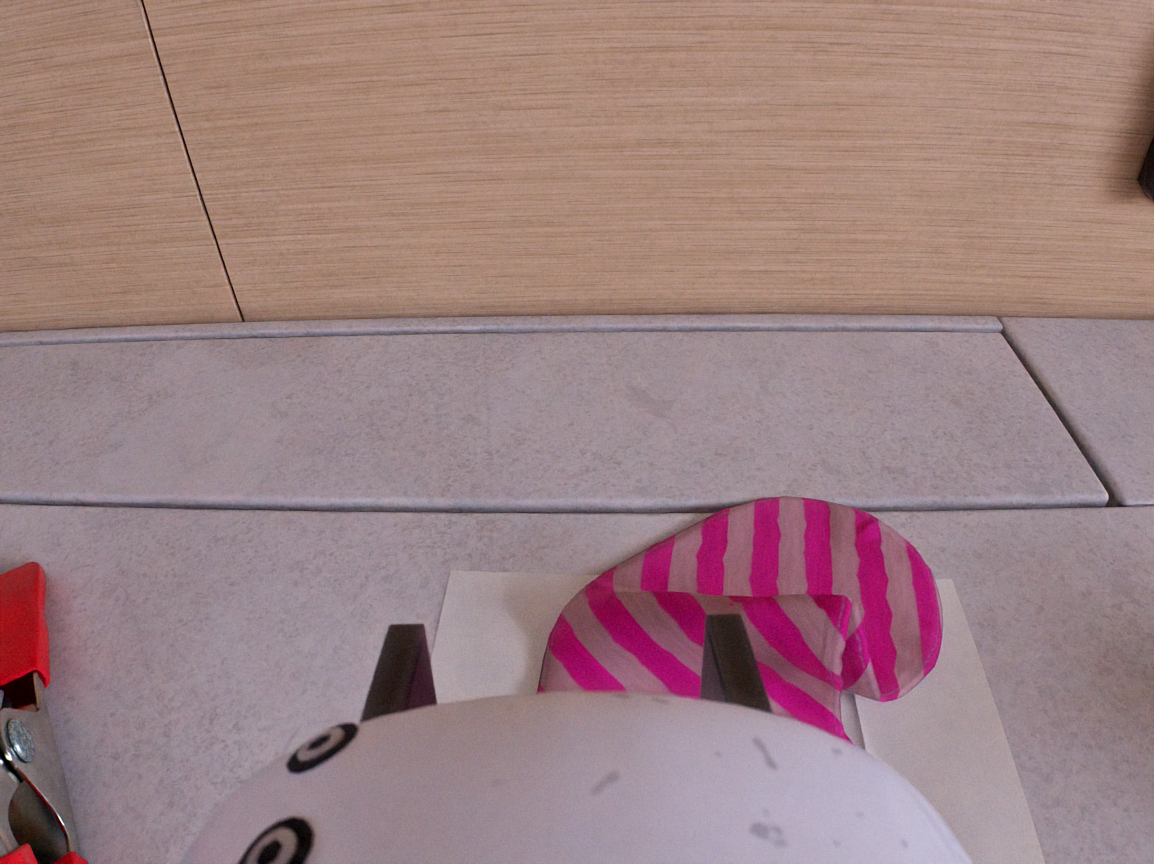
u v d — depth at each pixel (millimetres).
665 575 243
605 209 337
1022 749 192
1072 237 332
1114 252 336
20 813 182
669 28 284
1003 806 180
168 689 217
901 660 214
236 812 56
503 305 372
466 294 369
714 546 251
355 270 361
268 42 290
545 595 241
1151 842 168
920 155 312
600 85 300
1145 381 314
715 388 321
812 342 344
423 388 328
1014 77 287
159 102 307
